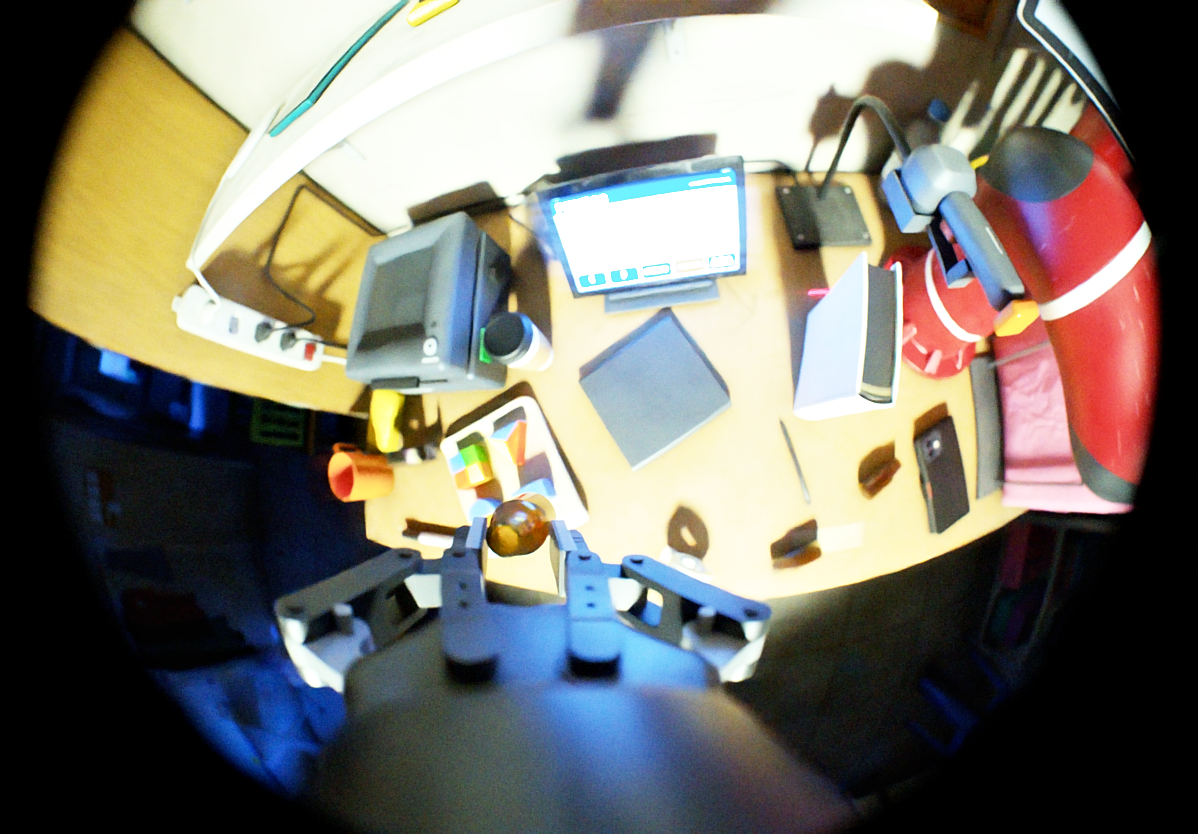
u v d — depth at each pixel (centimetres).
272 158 14.2
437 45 10.3
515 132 43.9
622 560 10.5
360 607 5.8
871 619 68.0
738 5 8.3
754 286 43.7
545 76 34.9
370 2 20.6
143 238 15.6
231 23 13.3
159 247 18.5
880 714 42.3
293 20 18.3
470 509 40.5
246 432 94.0
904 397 33.2
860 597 73.6
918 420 31.6
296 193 41.7
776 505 34.8
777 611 82.4
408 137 42.1
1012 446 21.3
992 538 55.9
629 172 35.8
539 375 48.1
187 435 169.4
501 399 48.5
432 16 12.8
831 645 69.6
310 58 24.4
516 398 48.0
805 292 41.4
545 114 41.0
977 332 23.1
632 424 41.1
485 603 6.5
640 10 9.2
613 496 40.5
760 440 37.9
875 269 24.0
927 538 25.8
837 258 41.3
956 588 56.0
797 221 43.3
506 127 42.8
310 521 144.0
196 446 171.2
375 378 39.1
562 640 6.0
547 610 7.4
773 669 73.0
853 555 29.3
